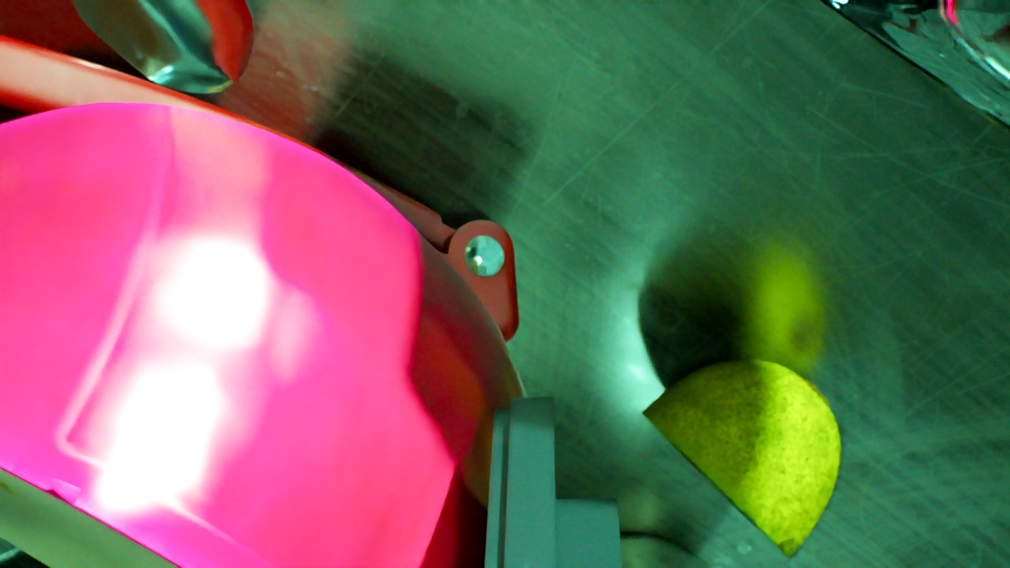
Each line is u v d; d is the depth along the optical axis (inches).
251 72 12.24
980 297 13.42
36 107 11.18
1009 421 14.52
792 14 11.51
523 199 12.98
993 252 13.04
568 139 12.50
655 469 15.36
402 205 11.82
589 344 14.16
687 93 12.09
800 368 14.20
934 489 15.29
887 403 14.45
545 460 6.06
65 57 11.30
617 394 14.62
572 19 11.68
